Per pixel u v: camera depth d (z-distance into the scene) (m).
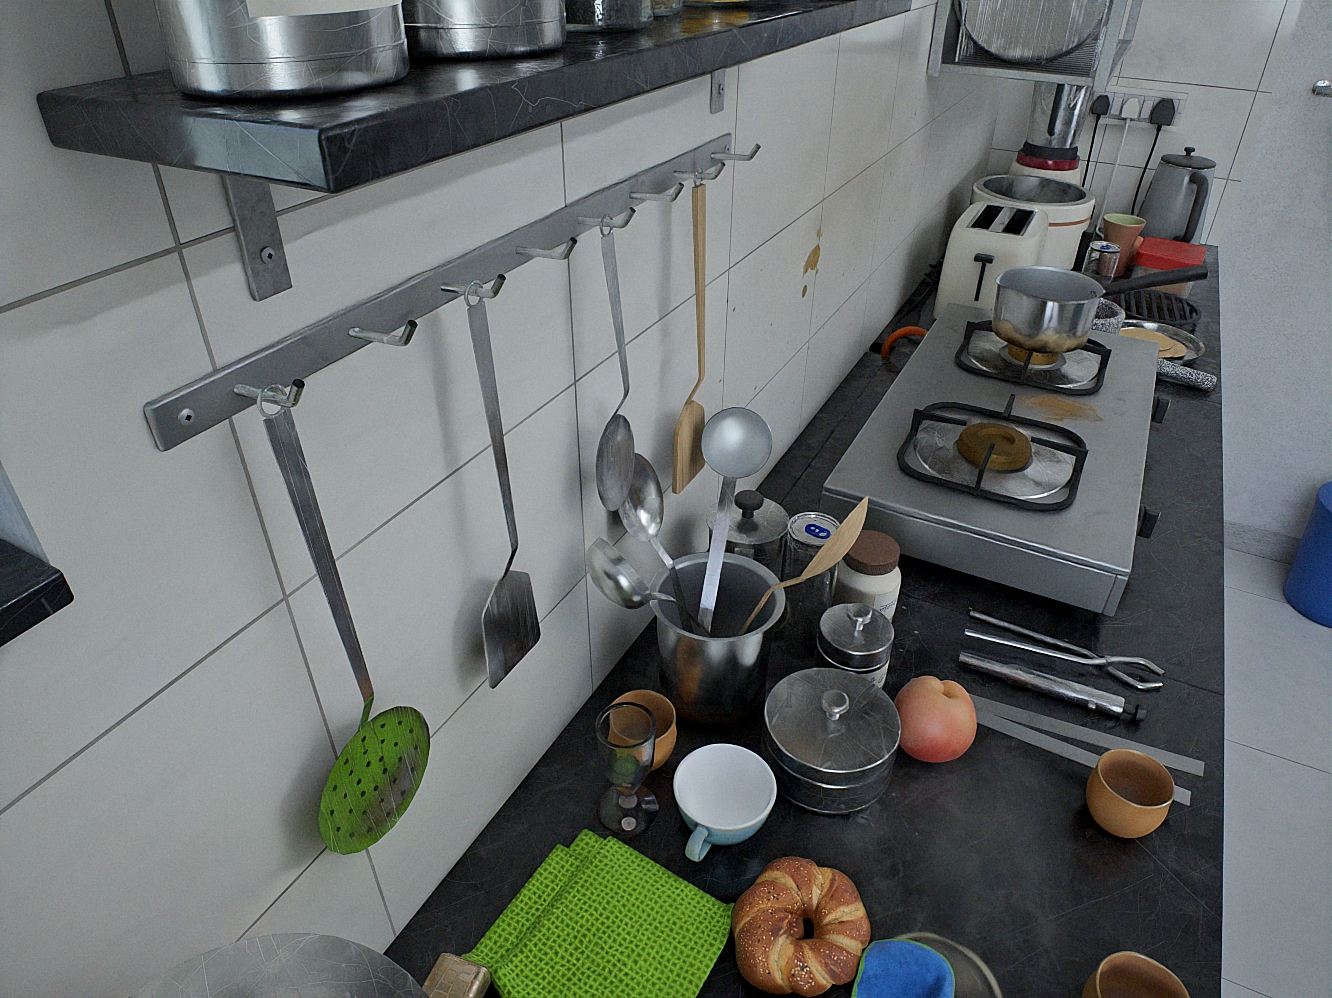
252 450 0.439
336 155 0.256
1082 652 0.954
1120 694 0.910
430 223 0.509
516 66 0.343
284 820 0.536
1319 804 1.772
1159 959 0.677
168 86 0.310
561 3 0.373
